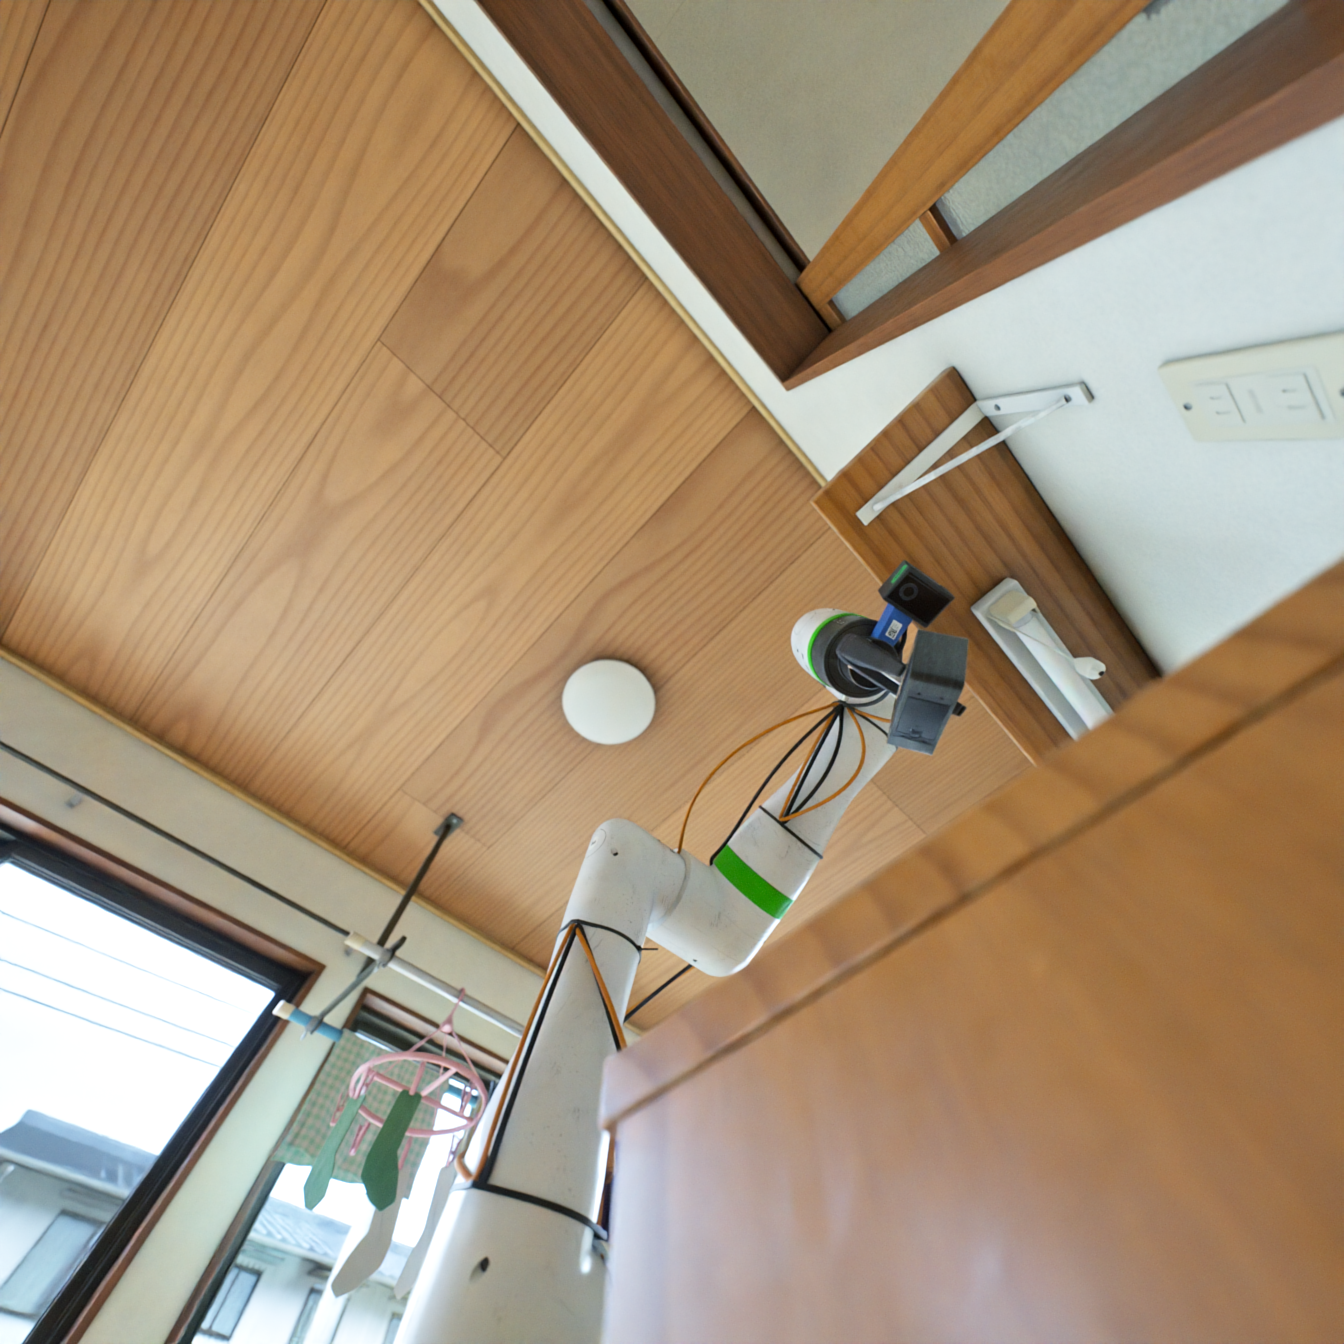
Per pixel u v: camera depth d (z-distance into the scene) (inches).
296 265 54.89
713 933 27.22
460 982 86.49
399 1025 77.73
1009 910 6.10
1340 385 11.46
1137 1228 3.95
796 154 52.17
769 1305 5.30
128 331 56.90
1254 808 5.07
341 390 59.62
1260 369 12.57
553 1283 14.78
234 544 66.27
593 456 63.03
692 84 49.93
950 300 19.77
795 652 30.45
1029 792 6.89
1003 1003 5.54
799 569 69.18
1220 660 6.21
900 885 7.39
